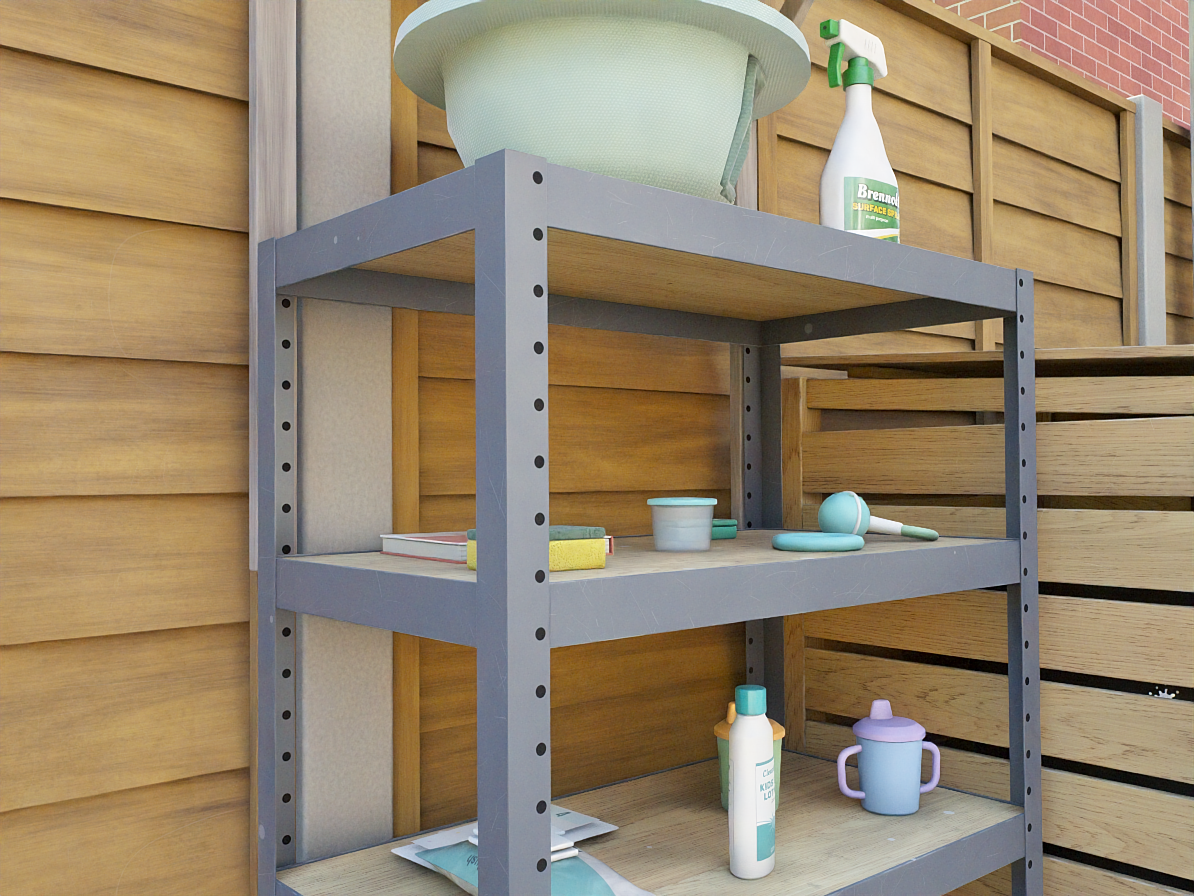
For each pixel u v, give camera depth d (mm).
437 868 937
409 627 804
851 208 1147
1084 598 1175
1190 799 1092
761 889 946
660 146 895
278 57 1023
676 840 1074
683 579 820
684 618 820
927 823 1121
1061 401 1205
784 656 1477
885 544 1131
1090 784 1165
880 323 1314
